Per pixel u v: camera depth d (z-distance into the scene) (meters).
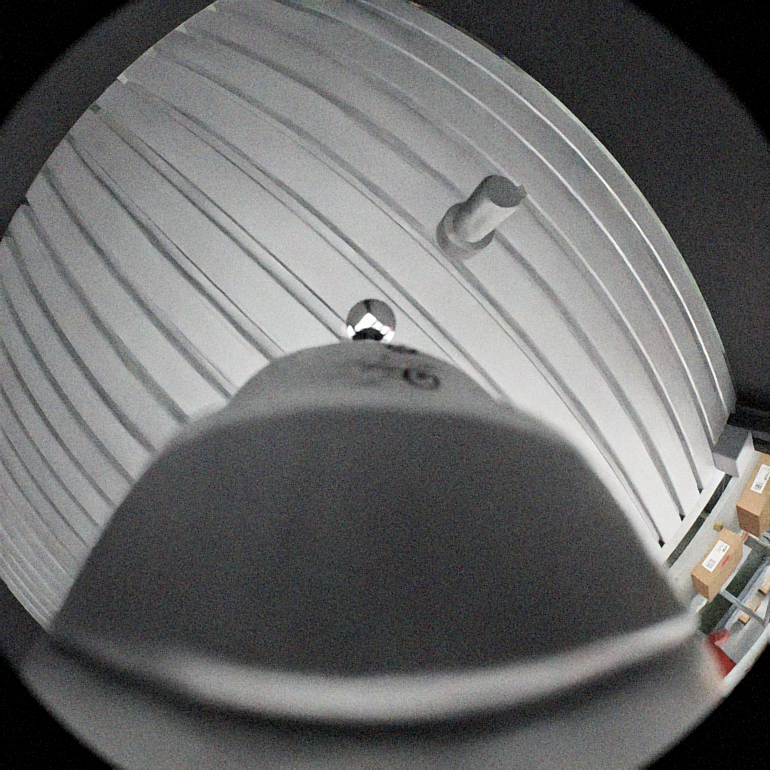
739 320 0.168
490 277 0.186
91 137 0.147
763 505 0.495
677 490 0.222
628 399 0.205
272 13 0.142
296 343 0.184
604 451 0.220
